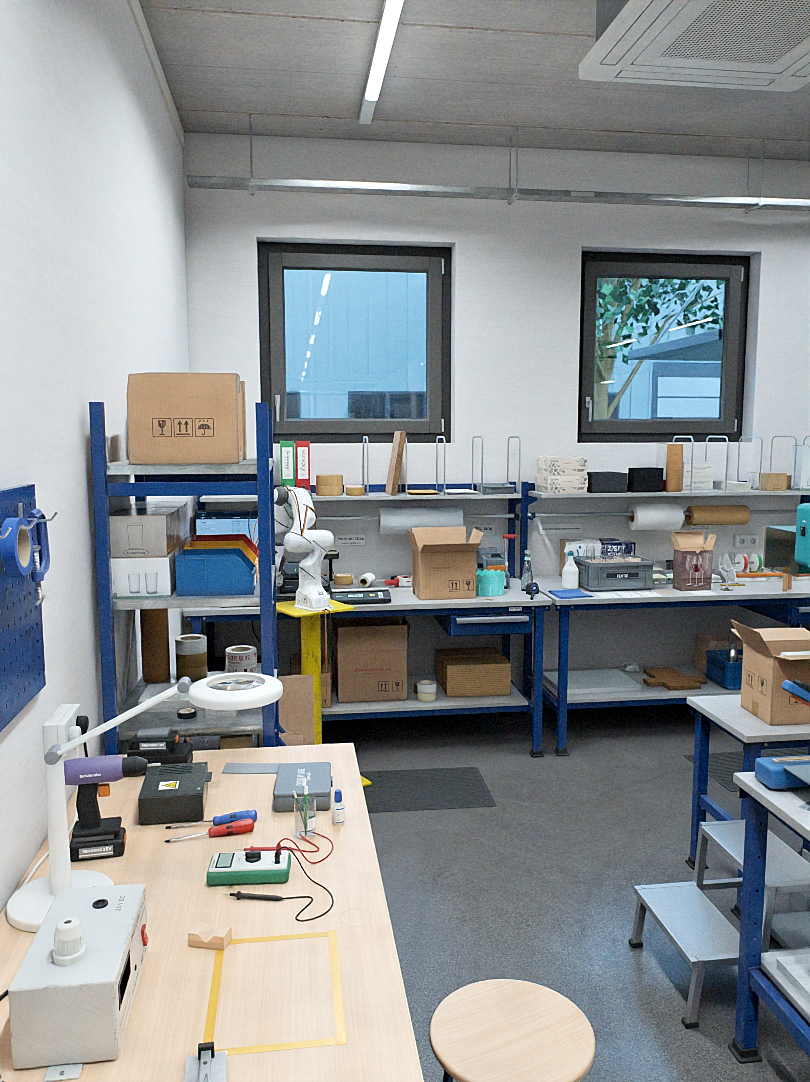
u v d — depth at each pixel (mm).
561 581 5273
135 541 2529
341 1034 1324
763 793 2293
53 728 1976
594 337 5504
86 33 2548
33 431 1946
